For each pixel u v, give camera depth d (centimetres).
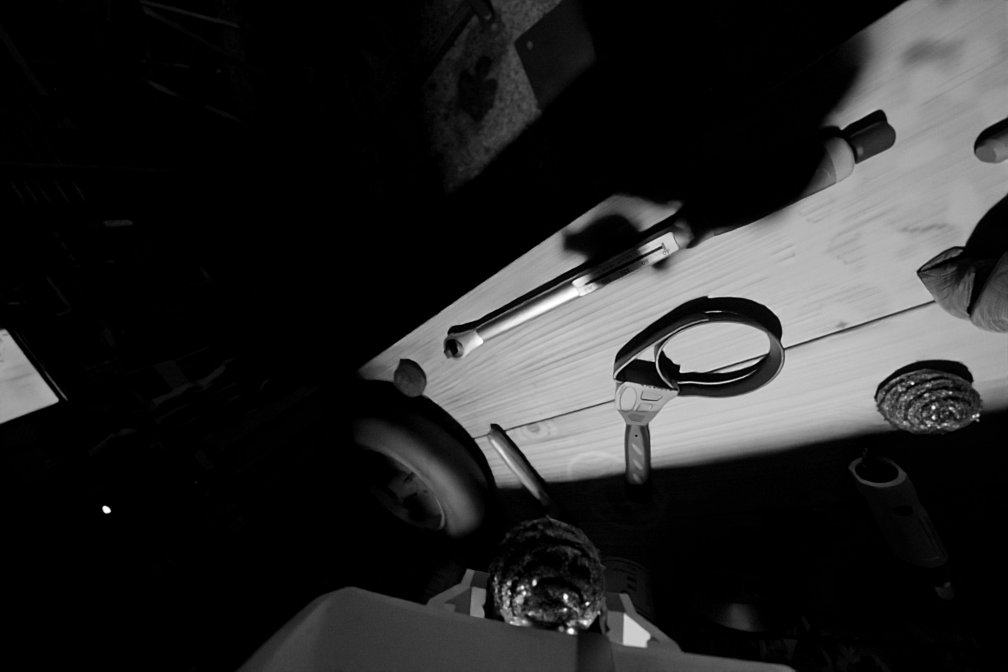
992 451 21.0
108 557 211.5
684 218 23.6
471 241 130.1
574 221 29.1
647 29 76.8
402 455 45.0
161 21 102.0
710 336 27.8
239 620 121.1
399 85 114.5
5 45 107.6
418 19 101.2
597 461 40.2
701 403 30.8
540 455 44.5
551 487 46.4
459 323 40.7
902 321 20.9
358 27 73.2
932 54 15.2
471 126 109.8
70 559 196.9
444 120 113.1
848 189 19.5
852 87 17.4
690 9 71.3
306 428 194.1
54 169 114.9
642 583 42.6
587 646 9.3
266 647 8.0
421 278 150.6
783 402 27.1
